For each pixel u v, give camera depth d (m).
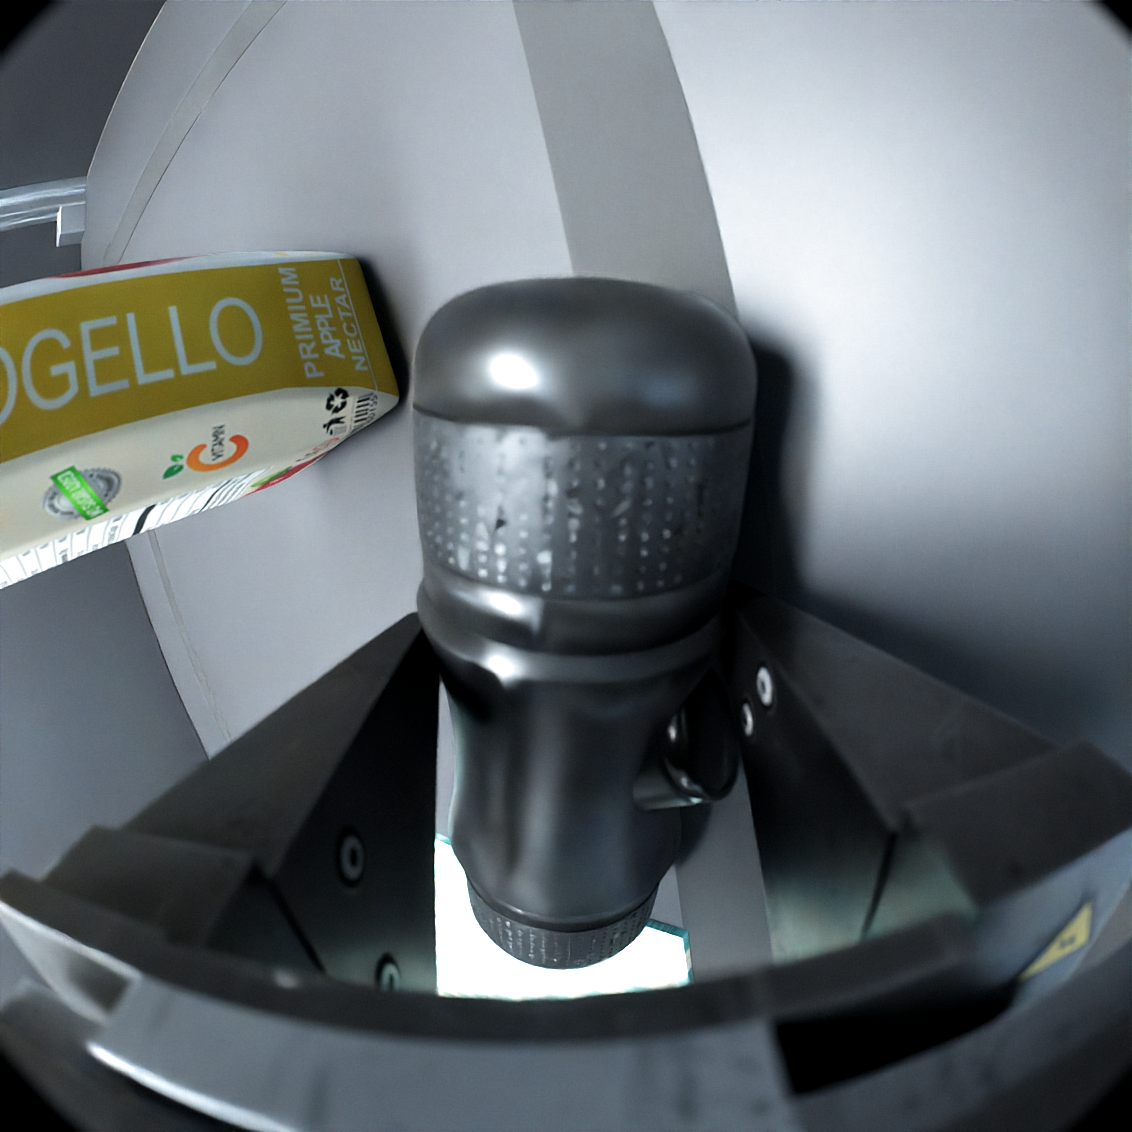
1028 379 0.075
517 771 0.098
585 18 0.092
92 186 0.369
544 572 0.077
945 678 0.100
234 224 0.197
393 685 0.086
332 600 0.231
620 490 0.072
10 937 0.309
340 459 0.194
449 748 0.215
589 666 0.083
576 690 0.083
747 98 0.084
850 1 0.062
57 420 0.080
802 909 0.064
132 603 0.535
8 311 0.068
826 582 0.111
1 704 0.381
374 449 0.180
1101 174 0.051
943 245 0.076
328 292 0.140
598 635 0.081
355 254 0.158
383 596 0.205
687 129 0.093
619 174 0.105
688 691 0.095
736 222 0.096
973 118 0.062
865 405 0.095
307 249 0.171
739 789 0.140
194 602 0.381
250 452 0.127
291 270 0.130
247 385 0.117
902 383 0.090
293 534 0.234
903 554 0.099
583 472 0.071
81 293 0.083
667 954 0.179
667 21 0.084
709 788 0.099
